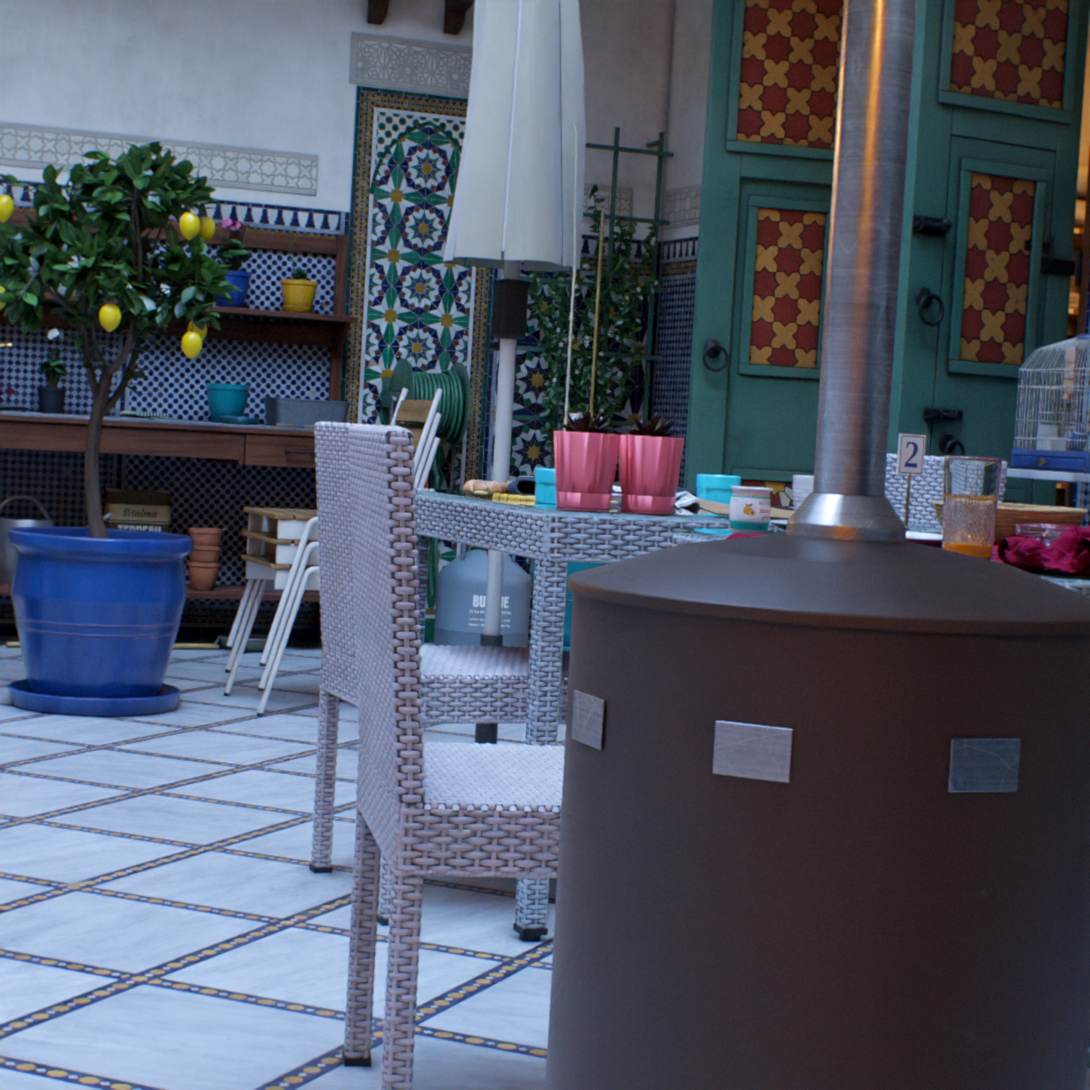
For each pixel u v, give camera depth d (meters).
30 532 6.269
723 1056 1.569
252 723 6.037
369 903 2.876
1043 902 1.594
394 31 8.325
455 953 3.536
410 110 8.369
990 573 1.650
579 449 3.689
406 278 8.412
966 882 1.554
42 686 6.062
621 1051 1.626
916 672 1.534
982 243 5.917
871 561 1.629
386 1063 2.454
